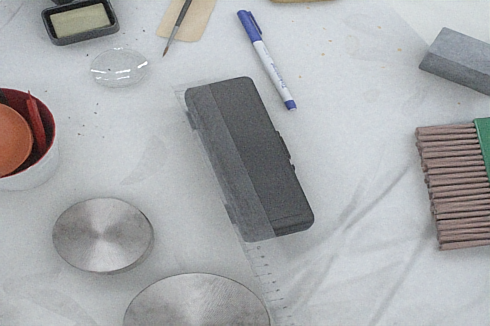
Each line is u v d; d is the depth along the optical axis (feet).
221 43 3.193
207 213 2.976
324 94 3.125
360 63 3.168
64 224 2.863
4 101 2.770
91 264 2.818
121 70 3.155
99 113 3.098
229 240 2.944
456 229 2.898
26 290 2.877
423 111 3.105
